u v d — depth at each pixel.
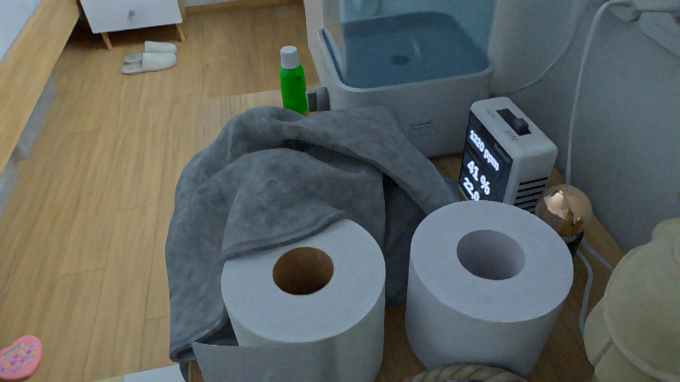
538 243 0.345
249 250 0.333
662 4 0.320
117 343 1.314
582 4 0.410
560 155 0.538
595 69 0.458
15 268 1.525
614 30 0.426
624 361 0.255
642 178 0.421
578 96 0.365
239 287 0.319
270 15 2.858
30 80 1.822
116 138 2.014
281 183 0.366
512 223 0.360
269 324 0.298
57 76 2.429
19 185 1.820
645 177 0.418
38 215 1.696
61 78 2.412
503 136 0.412
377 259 0.331
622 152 0.440
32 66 1.856
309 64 2.403
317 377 0.305
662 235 0.253
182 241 0.433
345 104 0.499
